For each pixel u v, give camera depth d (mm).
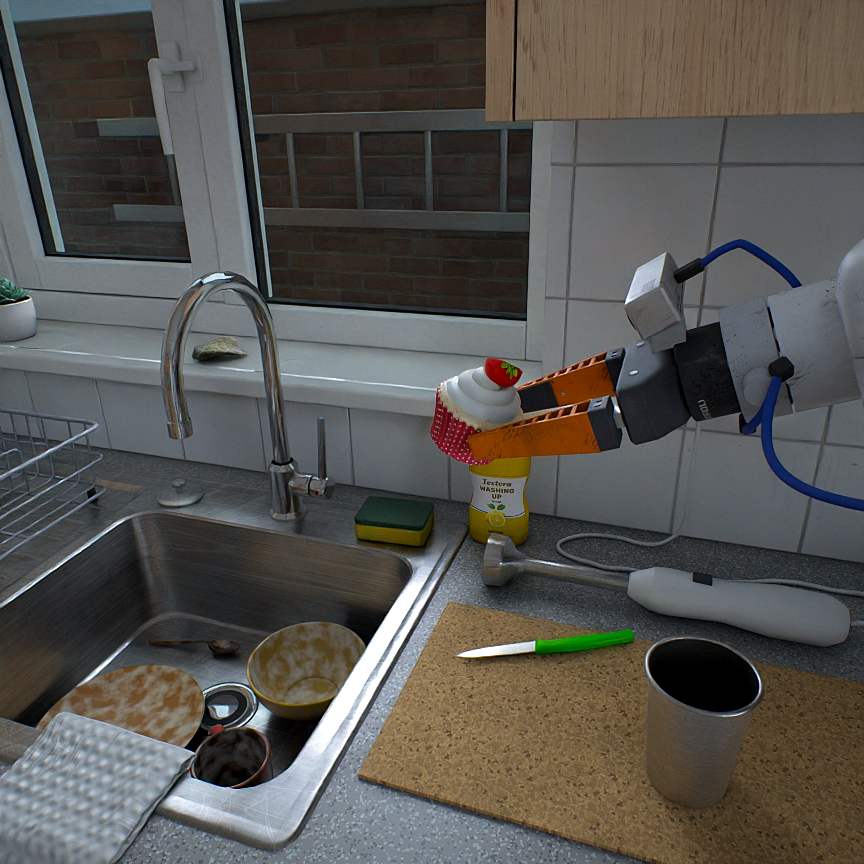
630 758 624
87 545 966
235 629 1062
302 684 946
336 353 1148
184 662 1001
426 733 655
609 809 580
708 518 927
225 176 1136
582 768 616
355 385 1012
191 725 878
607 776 608
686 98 478
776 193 758
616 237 829
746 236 783
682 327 452
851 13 432
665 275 438
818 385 418
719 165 767
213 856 556
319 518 1010
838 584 848
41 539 990
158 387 1150
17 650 872
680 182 784
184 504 1048
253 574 1022
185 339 751
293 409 1078
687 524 940
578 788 598
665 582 780
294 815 582
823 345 408
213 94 1088
